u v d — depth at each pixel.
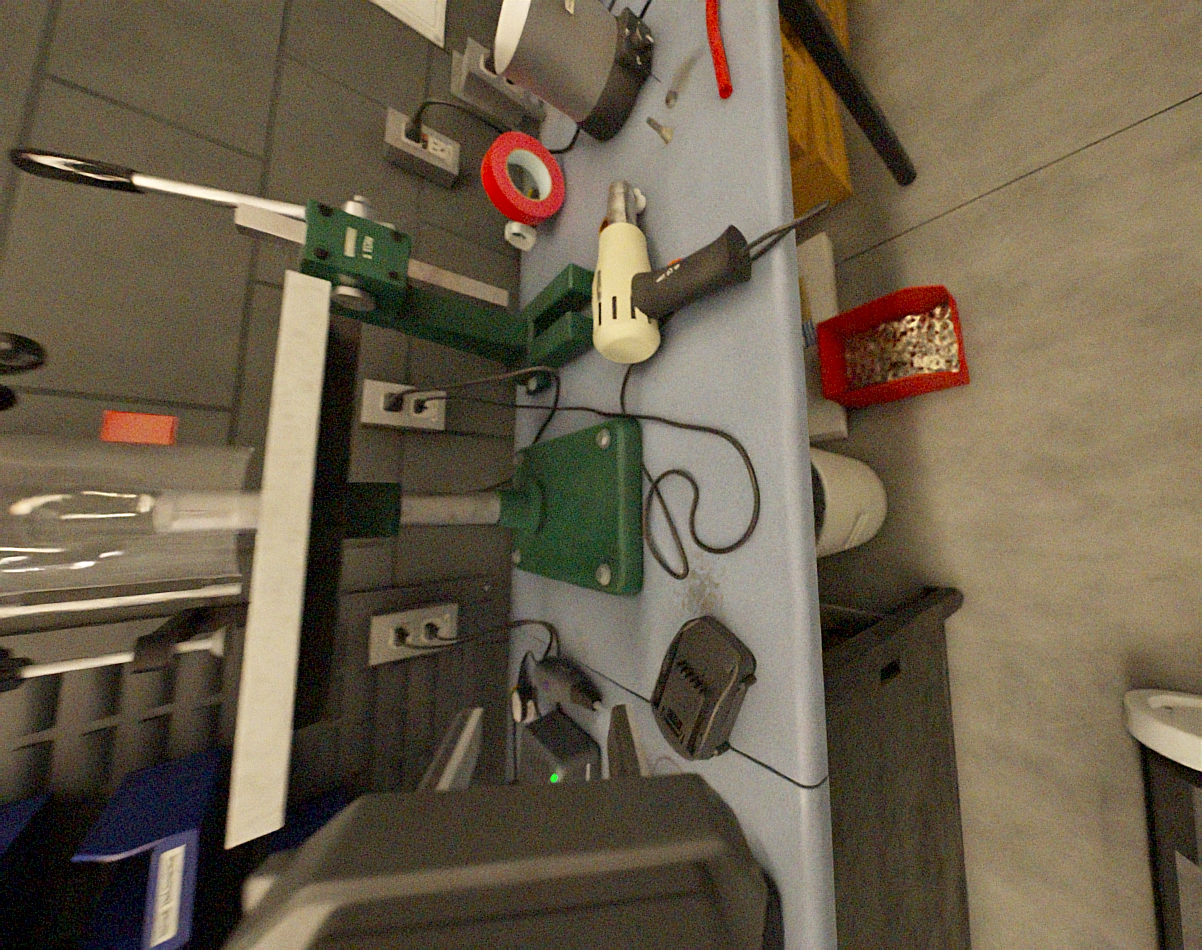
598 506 0.507
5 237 0.452
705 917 0.084
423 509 0.529
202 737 0.499
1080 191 0.799
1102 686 0.732
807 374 1.178
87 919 0.433
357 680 0.613
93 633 0.459
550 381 0.715
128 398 0.501
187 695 0.500
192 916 0.376
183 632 0.333
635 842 0.096
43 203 0.472
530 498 0.622
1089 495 0.763
